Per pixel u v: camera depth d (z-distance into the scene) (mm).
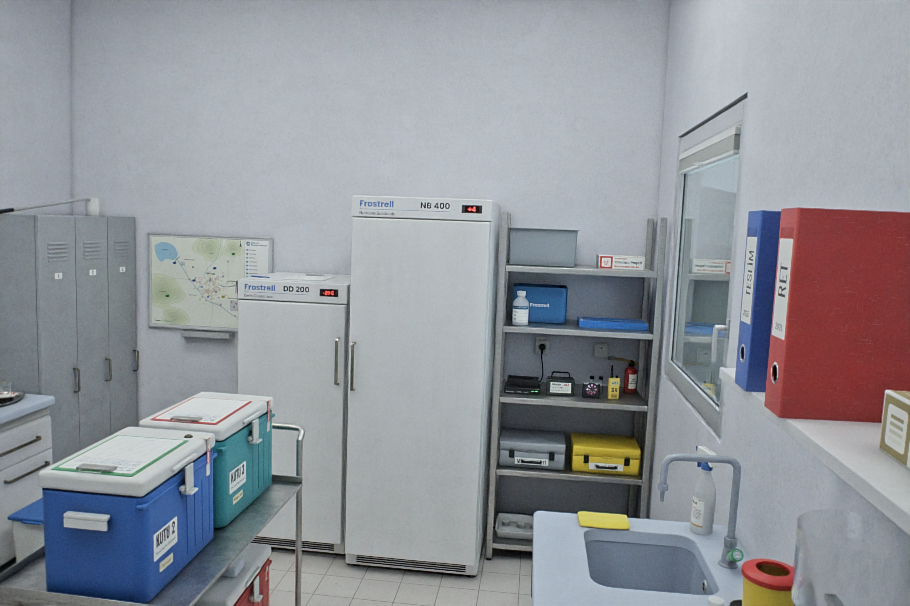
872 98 1446
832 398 1073
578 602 1797
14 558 3668
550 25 4036
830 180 1646
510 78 4094
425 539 3660
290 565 3781
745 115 2408
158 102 4366
